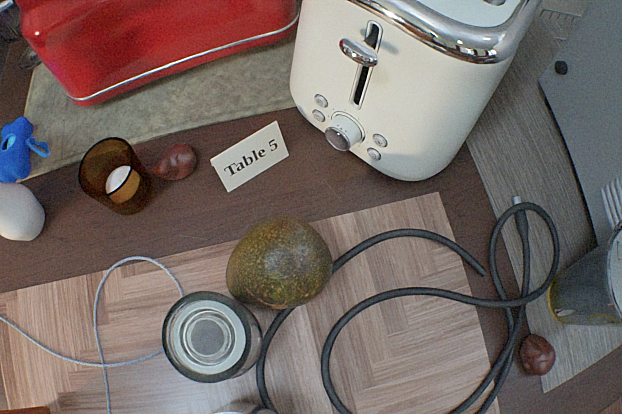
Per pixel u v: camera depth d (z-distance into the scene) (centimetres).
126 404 31.4
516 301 32.5
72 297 34.8
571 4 49.1
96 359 32.8
